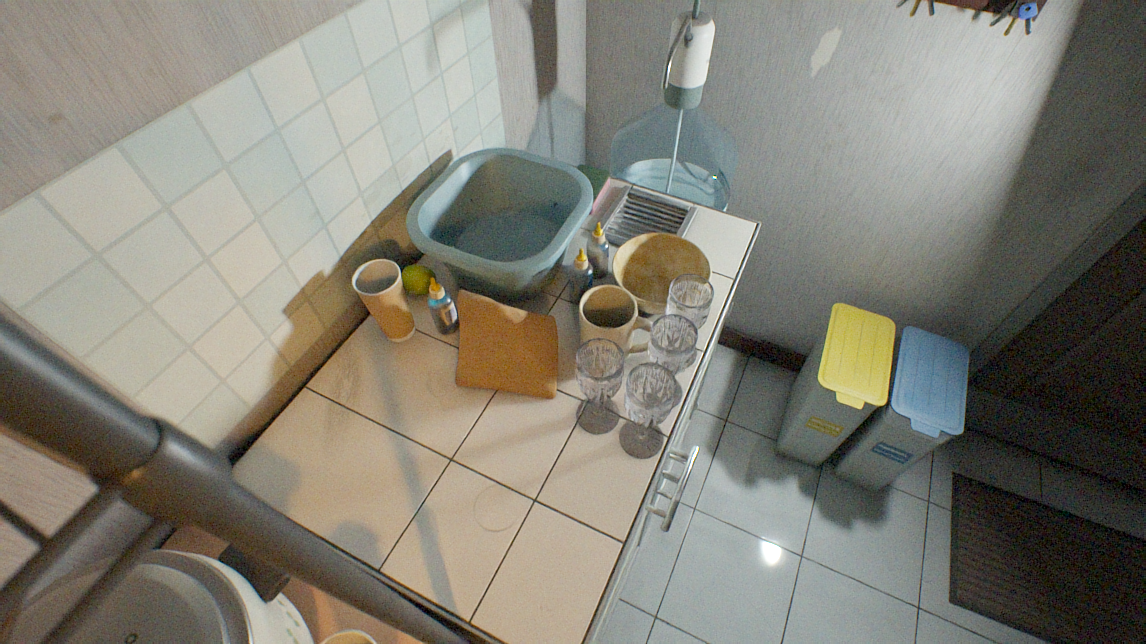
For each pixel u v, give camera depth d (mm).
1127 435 1385
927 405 1216
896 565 1395
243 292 629
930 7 885
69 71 411
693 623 1308
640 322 721
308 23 585
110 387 524
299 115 615
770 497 1501
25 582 133
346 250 764
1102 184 994
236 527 194
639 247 857
